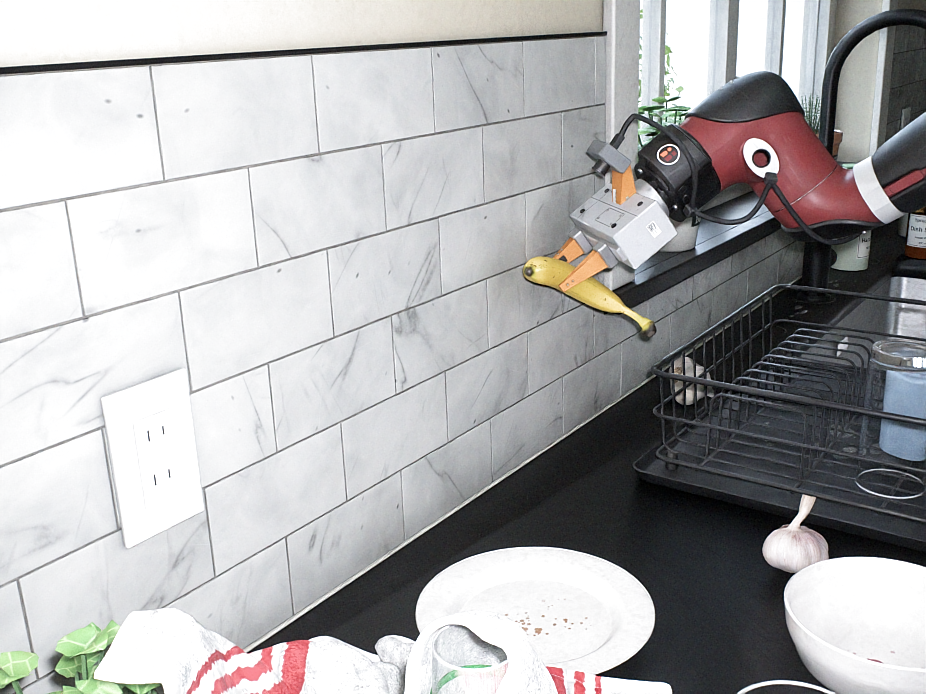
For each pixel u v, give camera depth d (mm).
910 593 786
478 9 952
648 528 989
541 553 914
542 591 875
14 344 608
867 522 976
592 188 1175
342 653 707
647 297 1296
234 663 571
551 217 1108
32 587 645
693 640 809
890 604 792
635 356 1348
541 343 1134
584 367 1230
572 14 1092
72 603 672
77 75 614
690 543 958
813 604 789
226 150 719
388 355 910
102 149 637
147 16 657
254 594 815
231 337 751
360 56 818
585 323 1214
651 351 1388
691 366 1293
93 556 680
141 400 685
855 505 964
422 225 921
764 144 1022
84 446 660
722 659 783
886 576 794
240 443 776
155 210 677
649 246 1013
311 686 676
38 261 613
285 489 826
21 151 593
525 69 1020
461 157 954
